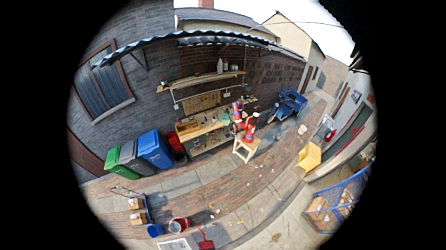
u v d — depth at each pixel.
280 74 2.711
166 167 1.898
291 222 0.983
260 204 1.400
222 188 1.690
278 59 2.203
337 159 0.838
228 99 2.316
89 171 0.881
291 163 1.972
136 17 0.426
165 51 1.028
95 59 0.377
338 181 1.219
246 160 1.964
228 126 2.727
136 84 1.071
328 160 1.078
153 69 1.102
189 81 1.298
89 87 0.497
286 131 2.769
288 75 2.990
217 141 2.356
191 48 1.196
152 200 1.340
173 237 0.863
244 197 1.538
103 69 0.563
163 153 1.575
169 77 1.331
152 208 1.212
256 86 2.507
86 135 0.707
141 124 1.509
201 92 1.848
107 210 0.693
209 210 1.360
